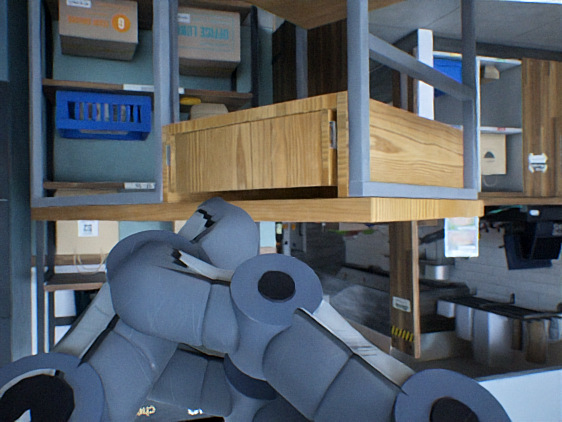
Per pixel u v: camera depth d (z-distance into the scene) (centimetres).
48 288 176.8
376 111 79.1
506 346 498.9
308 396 7.7
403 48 285.7
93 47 198.4
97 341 8.4
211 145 89.9
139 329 8.7
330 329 8.1
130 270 8.6
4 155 164.0
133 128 192.3
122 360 8.5
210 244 10.7
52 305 209.5
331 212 74.1
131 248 10.2
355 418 7.3
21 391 7.5
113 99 189.8
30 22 134.9
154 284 8.5
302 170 77.0
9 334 164.3
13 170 170.8
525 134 300.5
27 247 198.6
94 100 187.5
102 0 189.6
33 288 209.9
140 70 224.5
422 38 273.3
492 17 257.6
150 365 9.0
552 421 340.9
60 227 189.0
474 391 7.4
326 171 74.3
